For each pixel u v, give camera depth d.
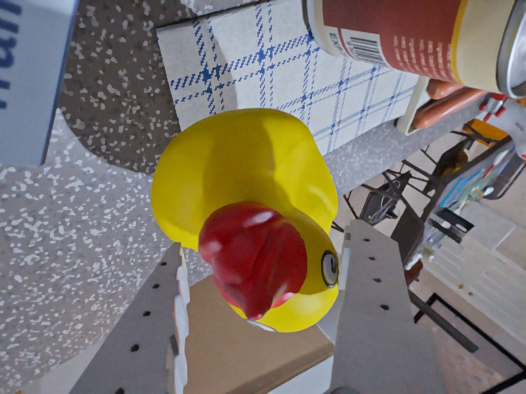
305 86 0.237
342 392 0.052
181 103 0.182
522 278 3.961
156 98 0.176
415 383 0.055
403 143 0.415
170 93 0.179
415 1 0.144
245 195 0.120
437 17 0.140
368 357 0.059
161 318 0.081
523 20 0.118
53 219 0.182
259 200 0.119
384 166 0.423
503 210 3.770
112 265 0.231
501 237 2.005
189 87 0.180
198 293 1.136
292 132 0.136
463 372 5.456
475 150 3.715
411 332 0.063
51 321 0.228
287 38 0.202
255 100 0.214
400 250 1.749
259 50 0.194
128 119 0.173
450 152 2.132
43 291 0.208
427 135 0.448
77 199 0.183
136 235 0.227
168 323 0.080
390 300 0.082
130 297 0.265
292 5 0.191
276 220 0.107
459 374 5.554
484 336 4.740
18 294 0.198
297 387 1.010
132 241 0.228
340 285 0.112
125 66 0.157
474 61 0.139
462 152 2.241
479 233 2.079
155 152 0.195
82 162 0.172
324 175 0.156
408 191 3.603
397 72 0.294
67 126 0.157
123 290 0.254
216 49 0.177
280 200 0.124
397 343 0.061
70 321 0.239
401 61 0.170
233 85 0.196
